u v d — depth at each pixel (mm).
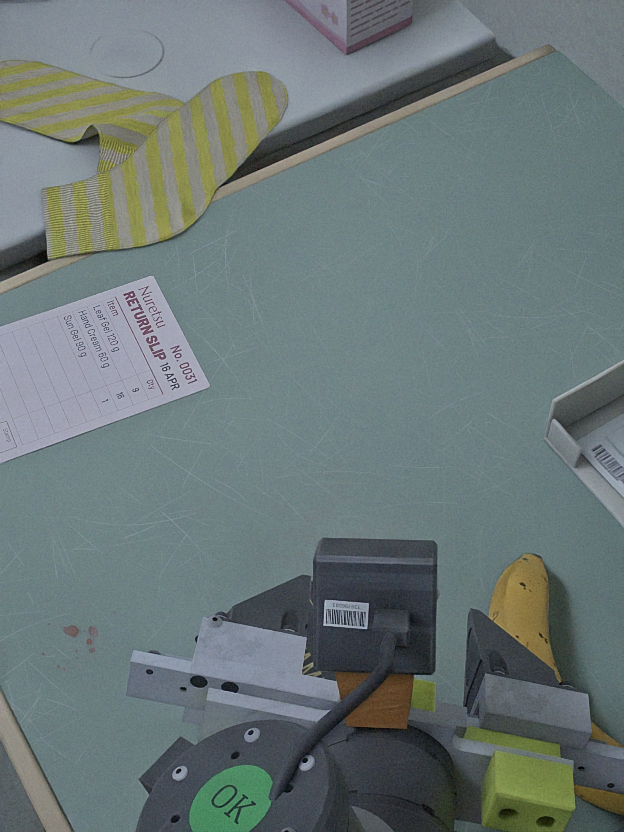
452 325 861
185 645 728
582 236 906
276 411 821
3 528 773
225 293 879
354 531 770
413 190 933
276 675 498
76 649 727
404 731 478
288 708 487
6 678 718
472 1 1120
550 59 1014
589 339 853
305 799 360
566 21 1017
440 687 712
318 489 787
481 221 915
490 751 489
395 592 441
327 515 776
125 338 856
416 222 915
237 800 369
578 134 965
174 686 511
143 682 511
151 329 860
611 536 766
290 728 383
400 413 819
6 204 929
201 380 835
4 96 991
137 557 761
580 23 1003
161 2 1060
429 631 442
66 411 822
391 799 453
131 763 689
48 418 819
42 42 1032
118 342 854
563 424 801
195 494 786
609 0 961
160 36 1035
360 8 992
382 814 444
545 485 787
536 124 972
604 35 984
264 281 884
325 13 1013
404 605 441
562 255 896
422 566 438
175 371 840
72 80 1001
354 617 444
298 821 354
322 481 790
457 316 865
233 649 506
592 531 768
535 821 475
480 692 521
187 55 1021
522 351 847
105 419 818
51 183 941
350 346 851
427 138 964
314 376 837
